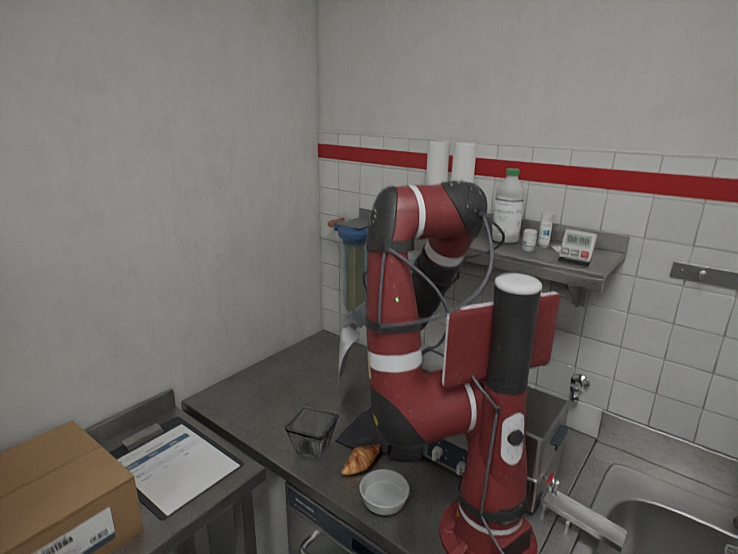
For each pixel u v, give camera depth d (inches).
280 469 49.63
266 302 67.82
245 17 55.51
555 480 43.34
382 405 35.82
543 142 49.94
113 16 44.89
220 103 55.32
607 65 44.75
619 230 47.39
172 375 58.28
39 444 43.78
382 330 34.40
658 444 50.30
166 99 50.33
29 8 40.04
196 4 50.72
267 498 55.66
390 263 33.71
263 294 67.03
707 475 48.23
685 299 45.50
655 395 49.46
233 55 55.32
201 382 61.95
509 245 49.13
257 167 61.40
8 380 44.70
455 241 37.60
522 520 39.62
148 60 48.11
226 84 55.40
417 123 58.46
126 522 40.68
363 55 60.73
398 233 33.49
